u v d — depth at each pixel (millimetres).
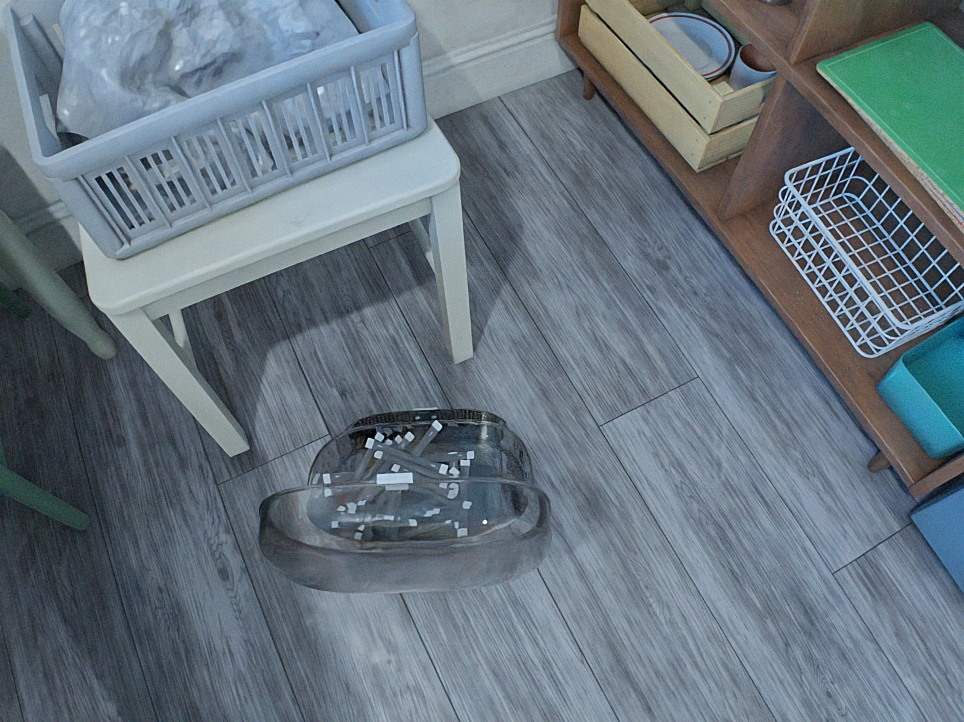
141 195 687
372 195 775
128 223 739
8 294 1181
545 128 1421
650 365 1183
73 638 998
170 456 1125
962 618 986
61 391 1180
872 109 802
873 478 1087
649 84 1193
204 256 744
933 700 937
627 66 1228
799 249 1084
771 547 1044
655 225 1310
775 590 1016
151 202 700
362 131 762
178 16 709
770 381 1166
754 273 1109
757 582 1022
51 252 1246
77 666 981
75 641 996
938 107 805
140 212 703
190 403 951
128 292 726
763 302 1233
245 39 761
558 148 1397
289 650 992
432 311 1236
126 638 999
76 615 1013
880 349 1043
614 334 1210
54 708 954
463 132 1420
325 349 1207
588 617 1007
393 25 665
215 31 742
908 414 965
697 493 1084
